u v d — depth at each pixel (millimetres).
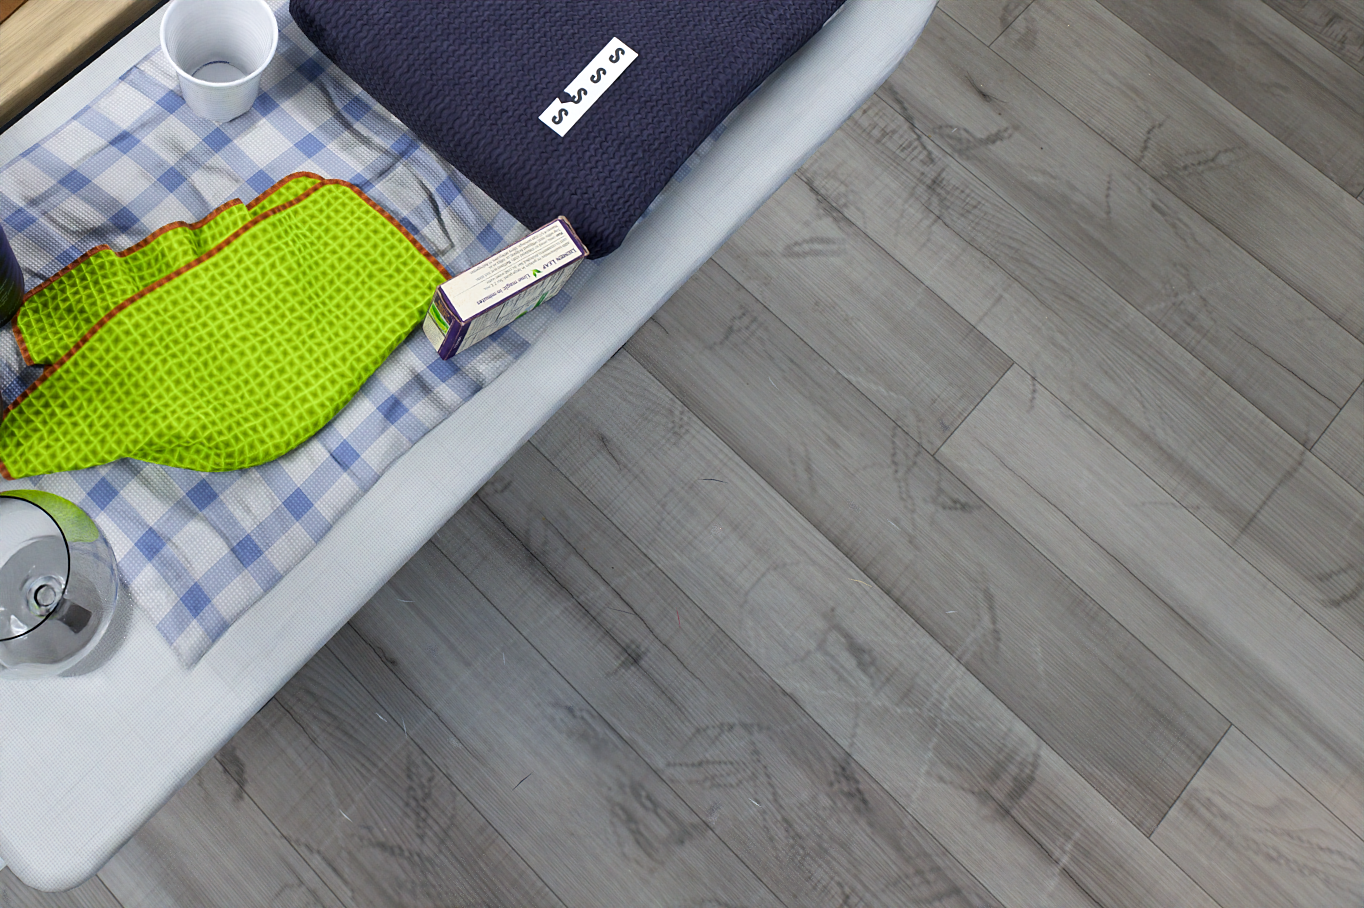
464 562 1643
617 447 1699
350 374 781
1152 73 1910
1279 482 1702
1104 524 1678
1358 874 1540
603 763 1564
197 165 845
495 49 816
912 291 1783
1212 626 1636
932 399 1730
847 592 1641
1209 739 1589
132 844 1522
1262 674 1617
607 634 1616
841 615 1631
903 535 1667
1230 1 1956
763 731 1581
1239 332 1773
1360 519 1687
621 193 790
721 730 1580
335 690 1586
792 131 864
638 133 802
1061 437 1716
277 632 746
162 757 721
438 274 803
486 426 790
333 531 767
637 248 833
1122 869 1536
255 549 760
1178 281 1797
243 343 785
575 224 789
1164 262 1806
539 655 1606
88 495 769
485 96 808
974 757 1576
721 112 820
